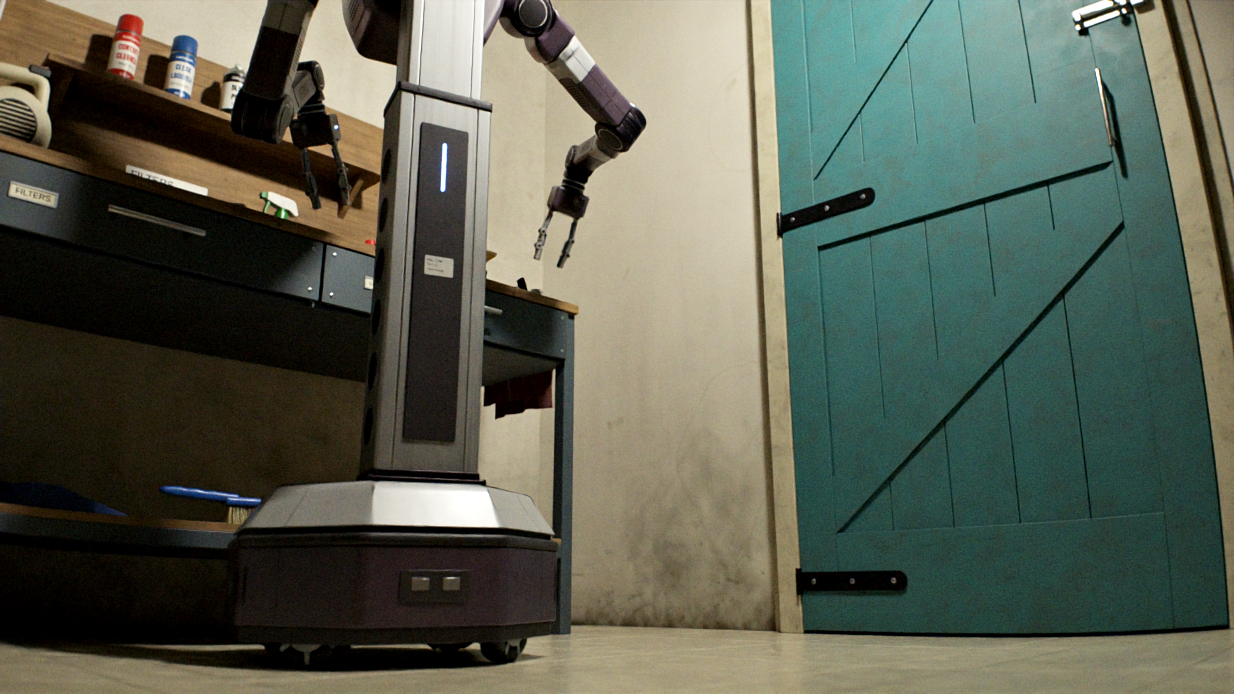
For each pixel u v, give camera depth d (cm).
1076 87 200.5
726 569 247.0
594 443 291.4
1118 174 189.9
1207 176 180.9
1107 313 187.3
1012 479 194.5
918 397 211.9
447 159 152.2
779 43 261.8
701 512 256.5
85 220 158.9
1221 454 166.0
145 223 166.8
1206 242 174.8
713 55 287.8
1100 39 197.4
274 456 242.2
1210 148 181.3
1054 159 200.3
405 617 124.6
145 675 106.1
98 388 213.3
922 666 124.0
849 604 213.9
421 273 145.3
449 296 146.5
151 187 168.7
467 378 144.9
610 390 291.0
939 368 209.8
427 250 146.7
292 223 188.7
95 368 213.6
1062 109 201.0
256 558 129.0
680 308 276.8
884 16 239.7
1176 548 168.6
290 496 134.2
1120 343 184.4
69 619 198.0
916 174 223.4
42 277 170.9
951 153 218.0
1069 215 195.8
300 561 126.7
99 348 215.1
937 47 227.0
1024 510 191.5
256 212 183.3
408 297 143.5
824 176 243.2
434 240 147.6
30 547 195.0
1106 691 84.6
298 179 260.7
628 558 272.1
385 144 156.5
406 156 149.2
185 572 220.0
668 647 170.4
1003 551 191.9
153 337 212.5
